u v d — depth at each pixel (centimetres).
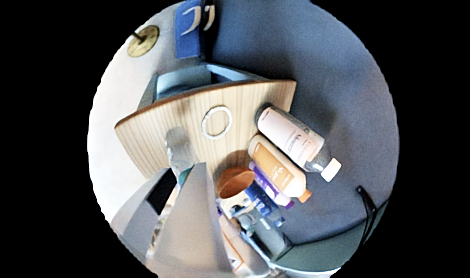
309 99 29.6
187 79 62.4
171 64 61.5
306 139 19.2
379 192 14.2
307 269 21.5
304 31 19.5
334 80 21.0
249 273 21.7
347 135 23.2
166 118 16.4
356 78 15.4
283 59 30.4
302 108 32.8
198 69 62.2
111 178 66.2
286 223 62.1
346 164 25.2
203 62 70.2
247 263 24.2
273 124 23.5
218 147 27.4
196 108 18.7
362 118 18.0
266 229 94.8
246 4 25.2
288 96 30.7
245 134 30.1
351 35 8.1
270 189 34.3
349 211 25.1
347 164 24.9
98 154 45.4
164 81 54.2
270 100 27.7
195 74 63.3
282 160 27.0
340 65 17.5
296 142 20.1
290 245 66.7
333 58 18.1
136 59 40.9
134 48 32.0
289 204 31.3
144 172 18.6
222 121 23.6
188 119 19.0
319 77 24.1
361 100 16.7
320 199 36.4
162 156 19.7
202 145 24.3
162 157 19.8
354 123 20.5
